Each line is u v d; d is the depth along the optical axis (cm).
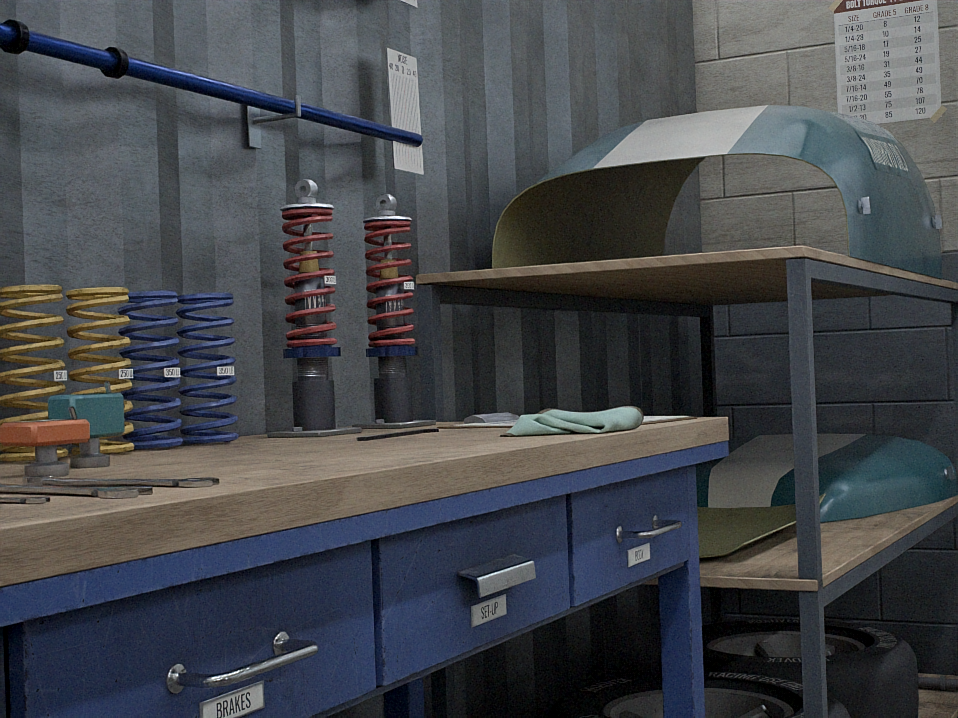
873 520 290.5
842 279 238.1
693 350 399.4
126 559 93.5
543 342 311.1
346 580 122.4
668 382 375.5
